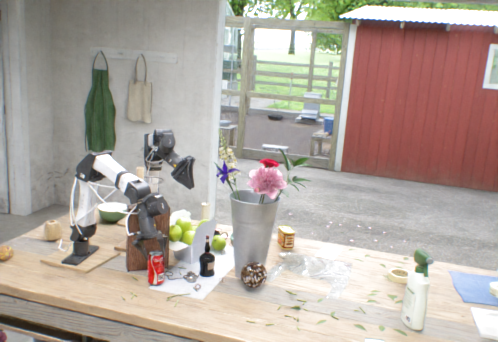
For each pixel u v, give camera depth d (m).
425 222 6.004
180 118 5.147
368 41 7.569
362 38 7.585
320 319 1.906
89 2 5.170
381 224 5.839
